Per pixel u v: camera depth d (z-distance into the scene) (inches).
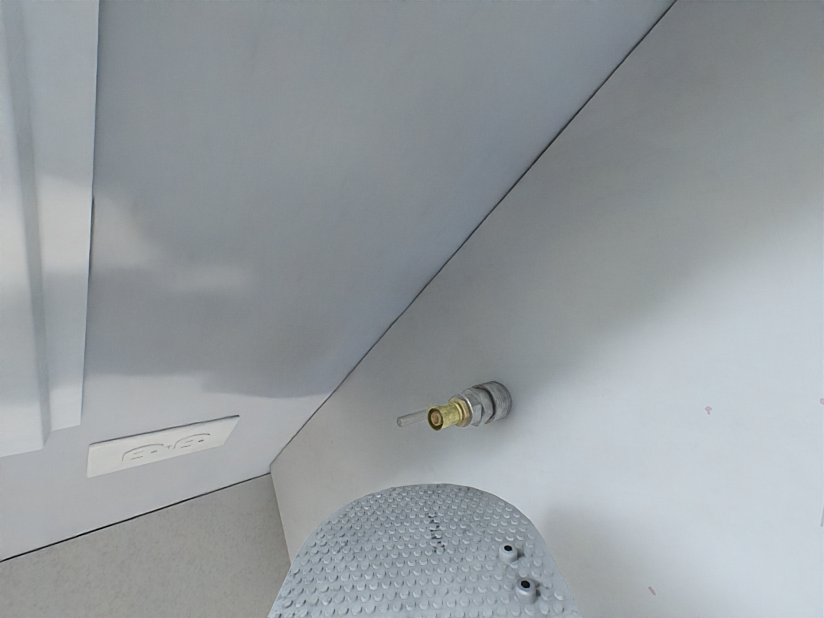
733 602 6.51
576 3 6.51
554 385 8.98
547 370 9.12
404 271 11.19
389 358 13.81
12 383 7.00
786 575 6.04
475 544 5.10
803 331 5.94
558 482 8.86
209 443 14.94
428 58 6.11
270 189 6.80
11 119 3.98
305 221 7.80
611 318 8.05
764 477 6.24
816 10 5.95
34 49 3.94
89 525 17.04
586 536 8.35
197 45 4.66
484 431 10.50
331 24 5.11
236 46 4.84
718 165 6.77
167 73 4.76
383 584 4.49
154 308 7.93
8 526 13.41
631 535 7.68
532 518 9.34
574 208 8.71
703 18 7.01
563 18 6.63
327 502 16.96
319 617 4.14
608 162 8.18
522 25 6.38
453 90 6.81
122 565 17.53
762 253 6.31
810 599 5.85
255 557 20.63
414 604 4.18
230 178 6.28
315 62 5.41
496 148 8.58
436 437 11.90
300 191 7.13
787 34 6.18
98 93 4.63
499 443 10.11
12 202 4.59
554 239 9.06
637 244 7.71
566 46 7.14
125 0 4.09
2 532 13.59
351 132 6.58
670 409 7.22
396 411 13.43
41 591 15.75
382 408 14.06
